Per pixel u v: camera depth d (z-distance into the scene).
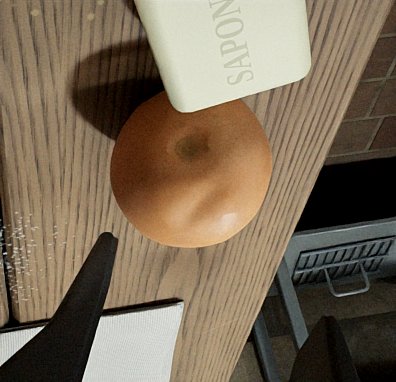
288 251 2.132
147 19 0.298
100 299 0.147
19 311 0.552
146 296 0.576
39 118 0.394
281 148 0.461
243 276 0.584
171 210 0.365
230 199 0.366
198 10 0.297
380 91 2.052
